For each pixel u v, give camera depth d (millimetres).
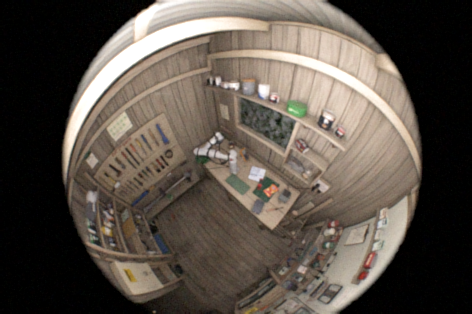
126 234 775
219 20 227
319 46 307
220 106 1480
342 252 573
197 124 1535
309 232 1365
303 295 400
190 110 1312
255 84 877
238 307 535
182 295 737
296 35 336
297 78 588
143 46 131
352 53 171
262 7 136
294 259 1118
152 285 336
